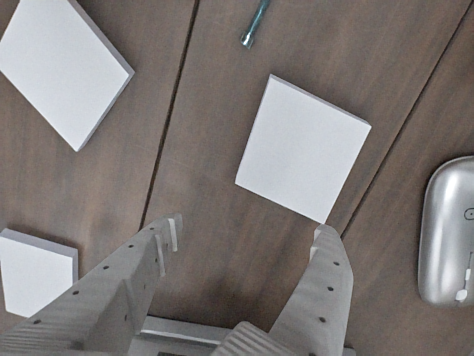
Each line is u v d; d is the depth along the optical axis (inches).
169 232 4.36
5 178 10.38
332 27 7.82
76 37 8.08
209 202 9.97
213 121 8.99
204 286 11.24
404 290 10.47
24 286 11.49
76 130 9.00
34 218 10.87
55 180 10.22
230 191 9.76
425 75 8.02
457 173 8.27
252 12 7.87
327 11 7.70
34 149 9.88
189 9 7.99
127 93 8.94
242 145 9.17
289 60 8.20
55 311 2.85
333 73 8.21
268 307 11.31
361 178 9.19
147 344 10.99
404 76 8.07
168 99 8.89
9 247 10.92
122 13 8.17
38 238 11.14
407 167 8.94
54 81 8.56
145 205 10.27
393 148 8.80
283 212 9.84
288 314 2.80
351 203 9.51
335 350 2.53
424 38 7.72
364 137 8.35
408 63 7.95
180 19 8.09
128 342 3.36
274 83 8.02
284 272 10.68
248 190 9.68
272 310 11.34
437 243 8.91
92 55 8.20
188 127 9.13
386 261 10.13
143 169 9.77
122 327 3.21
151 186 10.06
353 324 11.22
